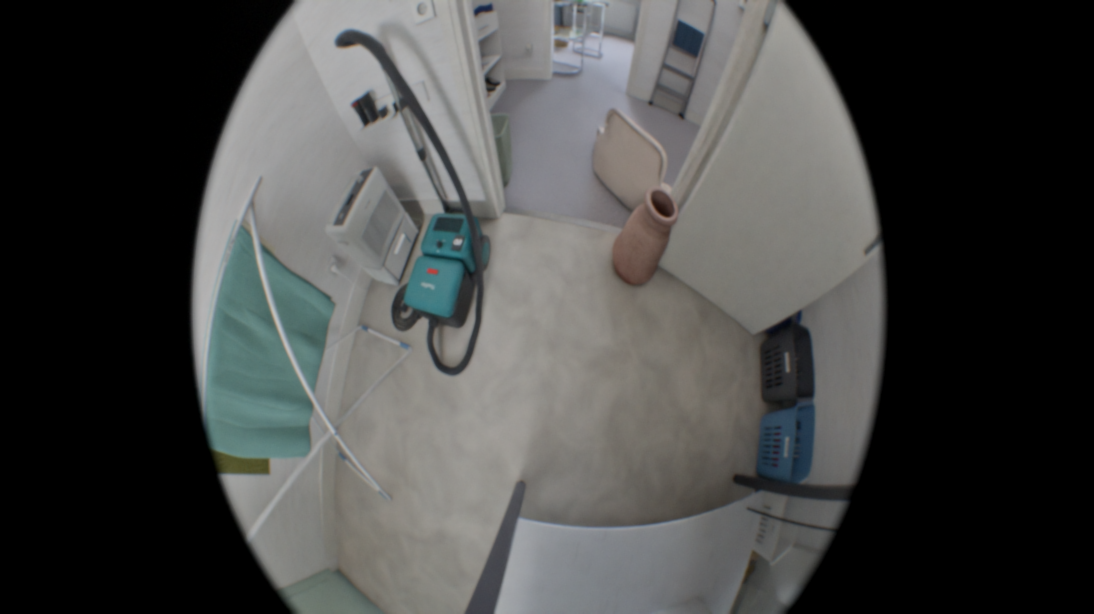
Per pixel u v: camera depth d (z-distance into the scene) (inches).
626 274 35.66
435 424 32.57
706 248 29.30
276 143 9.67
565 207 45.11
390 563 22.46
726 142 15.58
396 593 19.66
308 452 13.29
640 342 35.91
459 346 36.69
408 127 24.11
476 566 24.45
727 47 28.21
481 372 35.28
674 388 33.05
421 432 32.06
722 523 17.05
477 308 36.59
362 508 25.97
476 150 30.28
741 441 27.97
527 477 29.98
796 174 9.88
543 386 34.38
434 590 21.61
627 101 62.93
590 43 94.71
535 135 54.11
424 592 21.08
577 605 15.86
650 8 32.38
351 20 7.82
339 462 28.60
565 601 16.24
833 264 9.36
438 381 34.85
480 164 32.73
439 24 13.26
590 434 31.76
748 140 13.13
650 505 27.05
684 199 28.34
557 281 39.82
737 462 26.71
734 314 34.77
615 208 44.94
